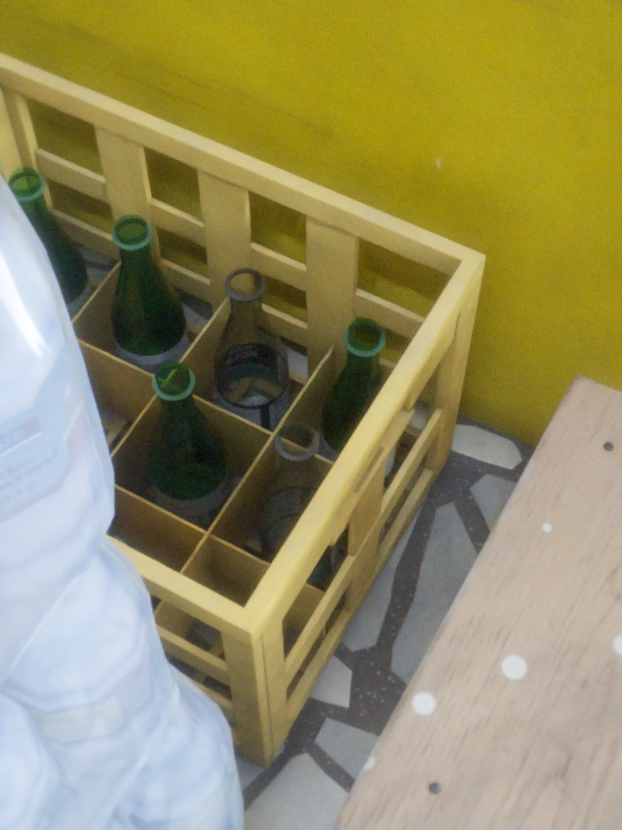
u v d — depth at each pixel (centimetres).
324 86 85.3
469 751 62.9
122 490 92.5
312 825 90.4
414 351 79.0
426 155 85.5
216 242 96.9
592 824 60.9
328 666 96.6
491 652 65.6
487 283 92.8
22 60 100.8
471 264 82.6
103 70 96.4
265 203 99.1
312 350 102.0
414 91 81.3
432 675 64.9
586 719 63.7
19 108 96.1
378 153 87.8
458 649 65.7
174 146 89.2
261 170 86.9
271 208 99.3
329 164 91.4
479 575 67.8
